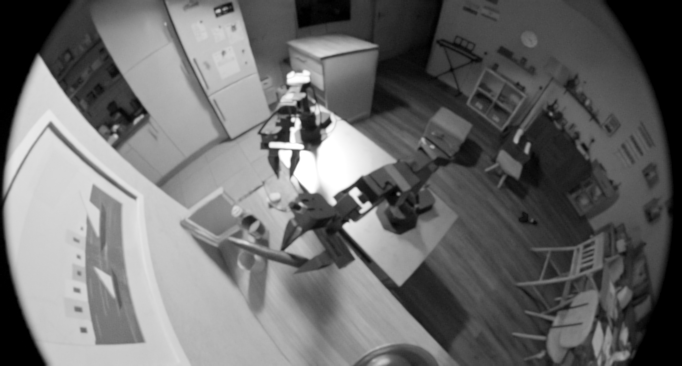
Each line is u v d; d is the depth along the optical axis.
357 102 1.901
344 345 0.521
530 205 1.623
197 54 1.062
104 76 0.687
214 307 0.389
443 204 0.874
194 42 0.958
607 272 0.451
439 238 0.793
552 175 1.742
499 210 1.605
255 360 0.358
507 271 1.300
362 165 0.985
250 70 1.551
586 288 0.684
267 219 0.740
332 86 1.558
